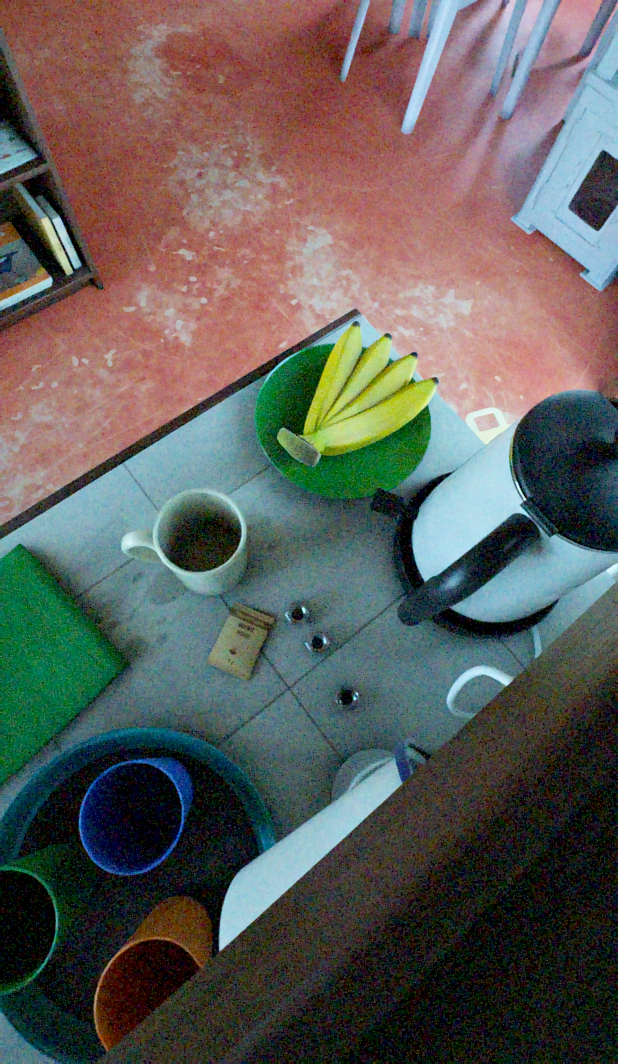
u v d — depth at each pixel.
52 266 1.592
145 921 0.367
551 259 1.840
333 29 2.210
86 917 0.406
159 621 0.492
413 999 0.050
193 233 1.773
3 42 1.023
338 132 1.990
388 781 0.154
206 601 0.501
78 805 0.433
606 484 0.318
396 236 1.828
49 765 0.424
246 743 0.462
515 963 0.052
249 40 2.148
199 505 0.463
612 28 1.788
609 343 1.731
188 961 0.398
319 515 0.538
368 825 0.070
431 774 0.070
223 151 1.915
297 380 0.579
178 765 0.420
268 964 0.054
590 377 1.679
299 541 0.528
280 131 1.971
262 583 0.511
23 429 1.488
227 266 1.734
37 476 1.443
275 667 0.485
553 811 0.052
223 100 2.010
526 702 0.068
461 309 1.737
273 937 0.059
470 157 1.991
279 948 0.055
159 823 0.429
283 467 0.534
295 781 0.454
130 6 2.179
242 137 1.947
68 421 1.506
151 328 1.632
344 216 1.843
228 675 0.480
